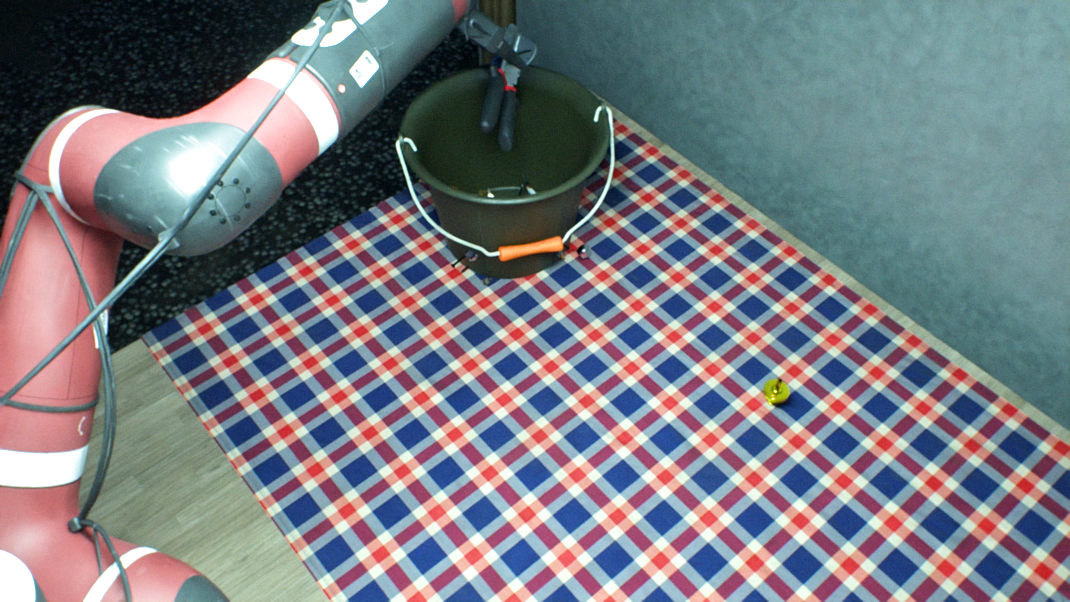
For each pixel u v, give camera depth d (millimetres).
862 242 1608
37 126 2981
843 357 1428
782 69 1544
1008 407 1370
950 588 1201
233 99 757
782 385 1353
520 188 1647
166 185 707
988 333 1498
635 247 1574
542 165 1608
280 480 1304
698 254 1563
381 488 1295
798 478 1300
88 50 3229
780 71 1550
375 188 2796
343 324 1475
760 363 1422
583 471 1309
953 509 1269
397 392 1394
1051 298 1372
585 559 1227
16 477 817
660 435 1344
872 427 1350
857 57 1414
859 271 1651
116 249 869
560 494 1287
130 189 713
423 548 1239
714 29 1618
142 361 1435
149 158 713
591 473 1307
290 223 2707
